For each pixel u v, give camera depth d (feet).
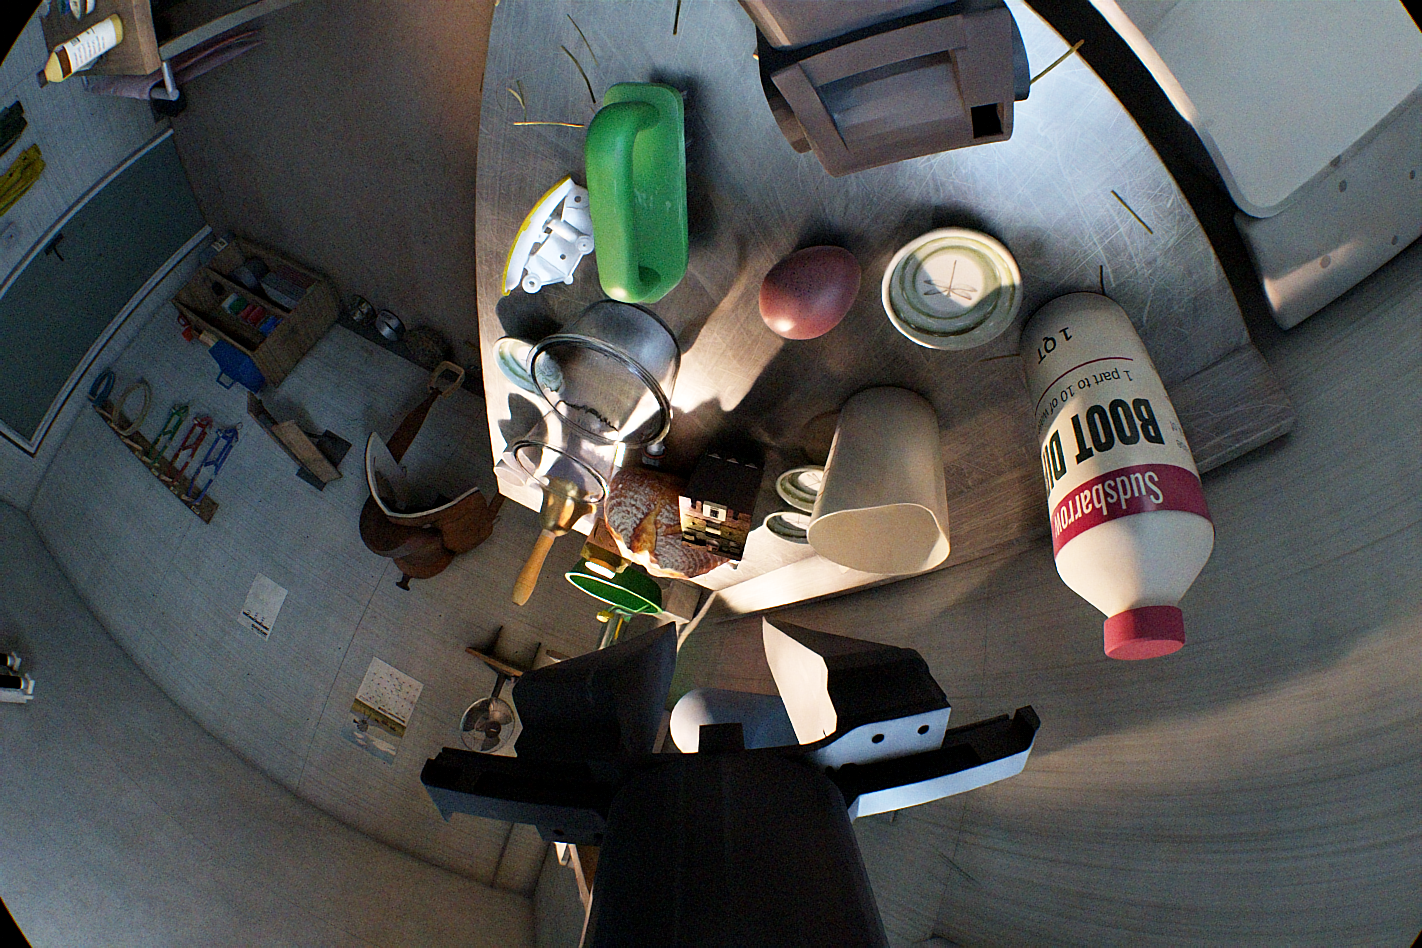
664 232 0.837
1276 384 0.471
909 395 1.130
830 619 2.019
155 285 3.840
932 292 0.856
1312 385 0.401
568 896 3.183
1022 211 0.644
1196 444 0.671
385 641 5.090
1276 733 0.306
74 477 2.411
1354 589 0.241
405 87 2.703
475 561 6.159
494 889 4.149
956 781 0.278
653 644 0.453
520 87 0.667
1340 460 0.320
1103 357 0.605
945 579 1.459
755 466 1.665
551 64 0.619
